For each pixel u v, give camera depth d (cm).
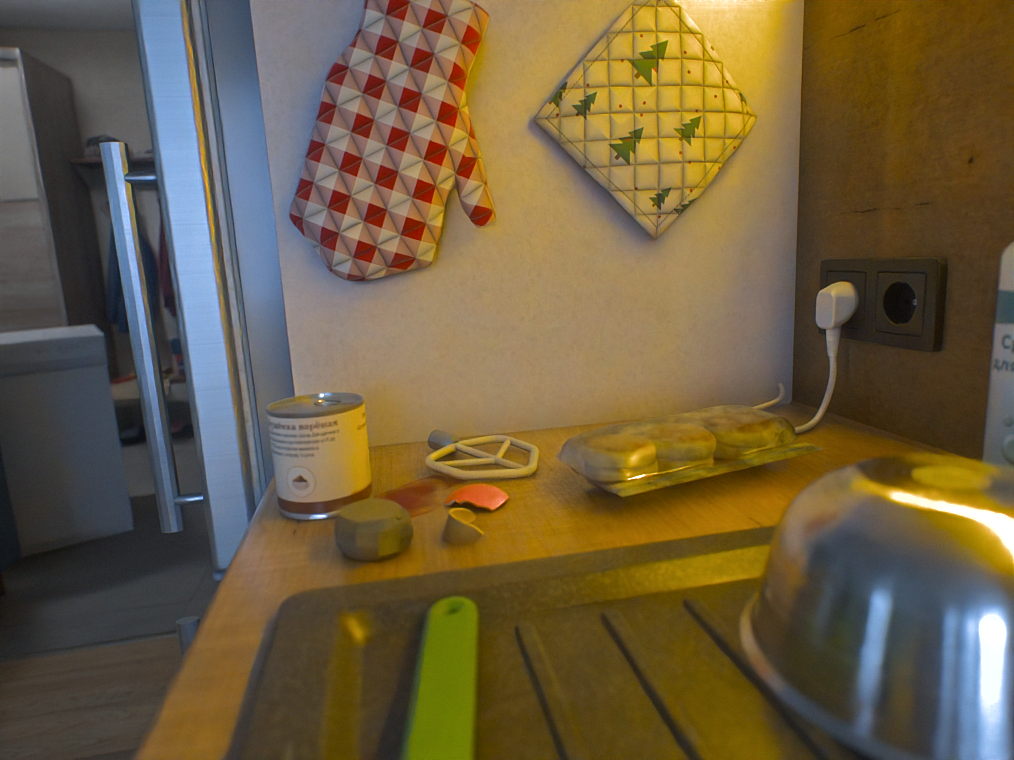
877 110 60.7
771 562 30.5
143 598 221.6
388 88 58.4
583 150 65.5
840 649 25.4
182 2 60.7
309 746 24.9
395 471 60.0
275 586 39.4
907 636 23.6
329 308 65.5
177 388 416.6
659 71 64.6
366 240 60.7
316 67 61.5
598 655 31.3
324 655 30.7
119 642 195.1
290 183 62.8
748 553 38.9
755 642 30.5
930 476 28.2
